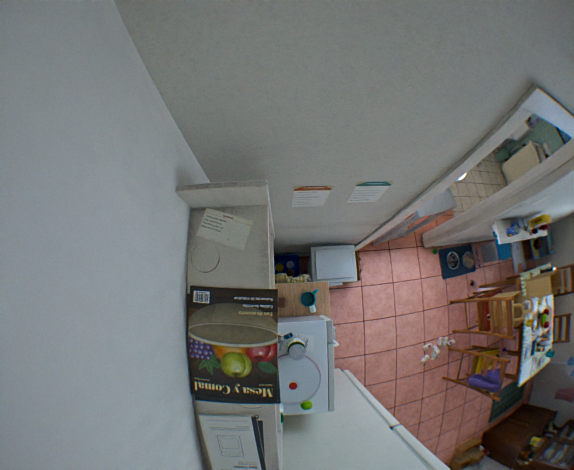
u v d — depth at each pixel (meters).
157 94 0.374
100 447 0.126
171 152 0.463
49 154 0.150
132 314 0.293
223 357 0.466
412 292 2.121
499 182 2.525
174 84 0.367
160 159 0.414
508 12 0.139
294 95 0.427
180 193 0.494
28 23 0.059
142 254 0.345
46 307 0.138
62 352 0.142
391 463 0.496
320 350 0.973
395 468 0.457
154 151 0.388
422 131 0.517
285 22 0.270
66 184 0.181
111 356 0.222
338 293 2.139
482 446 1.279
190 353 0.467
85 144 0.206
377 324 2.038
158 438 0.252
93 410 0.151
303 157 0.651
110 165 0.261
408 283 2.150
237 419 0.409
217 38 0.288
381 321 2.045
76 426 0.112
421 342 1.958
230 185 0.490
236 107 0.451
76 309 0.181
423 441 1.550
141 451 0.194
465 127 0.475
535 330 1.211
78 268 0.196
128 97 0.282
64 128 0.166
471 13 0.184
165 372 0.352
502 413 1.473
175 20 0.240
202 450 0.387
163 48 0.285
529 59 0.204
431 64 0.317
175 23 0.246
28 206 0.127
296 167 0.703
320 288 1.330
